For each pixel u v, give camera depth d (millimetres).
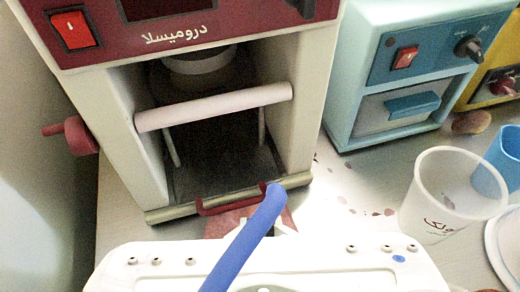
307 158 447
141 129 324
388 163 514
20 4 203
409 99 456
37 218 410
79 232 520
